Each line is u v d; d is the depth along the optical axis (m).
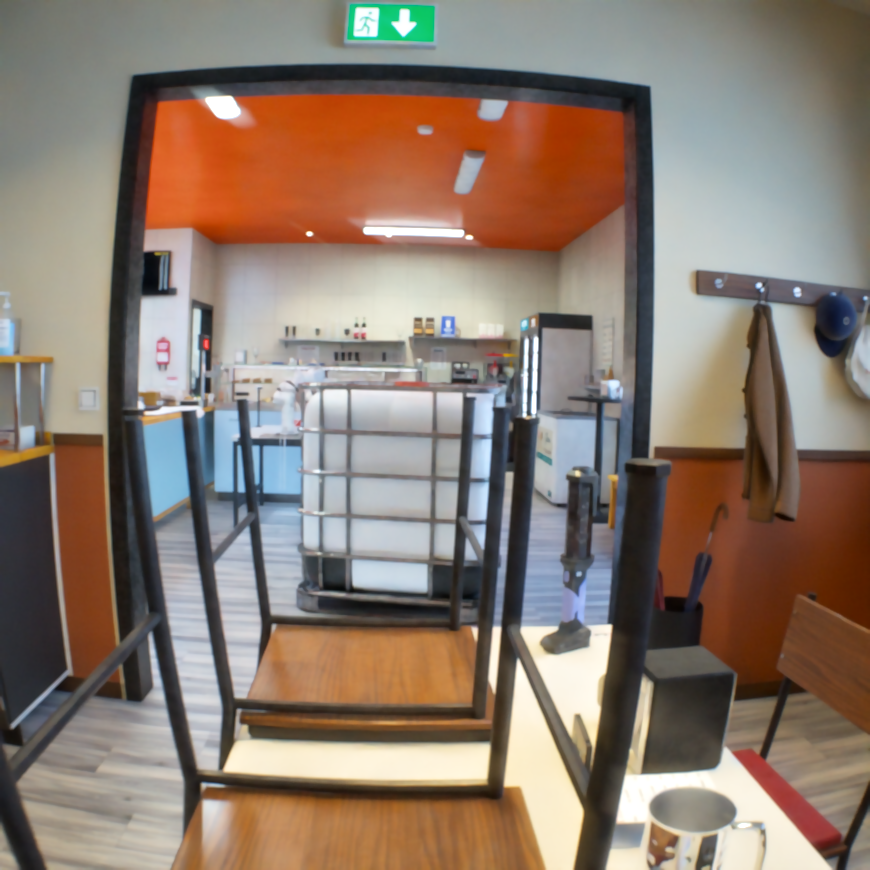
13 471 2.130
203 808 0.708
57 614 2.437
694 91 2.472
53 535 2.438
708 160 2.500
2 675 1.968
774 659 2.697
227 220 8.026
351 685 1.084
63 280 2.382
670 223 2.512
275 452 6.808
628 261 2.616
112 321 2.399
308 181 6.359
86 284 2.390
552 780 0.882
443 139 5.109
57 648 2.413
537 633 1.457
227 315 9.720
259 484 6.568
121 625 2.496
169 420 5.681
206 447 6.909
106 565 2.484
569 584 1.350
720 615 2.659
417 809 0.746
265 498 6.890
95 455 2.447
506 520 6.421
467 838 0.691
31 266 2.366
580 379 8.168
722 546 2.633
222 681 0.948
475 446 3.641
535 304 9.991
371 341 9.644
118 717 2.379
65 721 0.472
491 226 8.371
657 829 0.585
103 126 2.338
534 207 7.271
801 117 2.508
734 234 2.532
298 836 0.677
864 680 1.135
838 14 2.476
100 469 2.452
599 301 7.828
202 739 2.306
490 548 0.962
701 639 2.663
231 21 2.334
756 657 2.689
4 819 0.361
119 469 2.447
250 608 3.777
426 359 9.960
